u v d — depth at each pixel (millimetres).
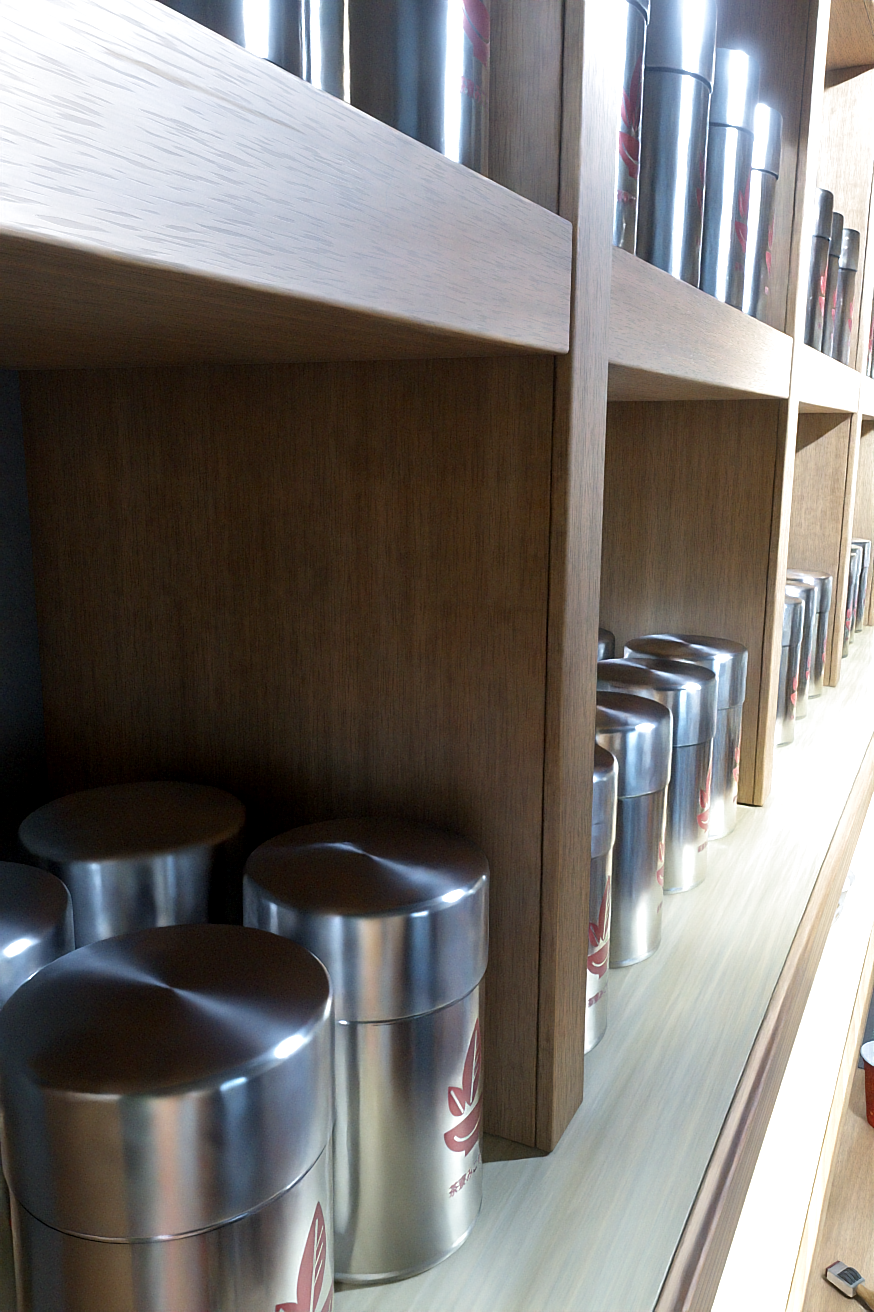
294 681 340
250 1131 196
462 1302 273
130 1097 187
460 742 317
